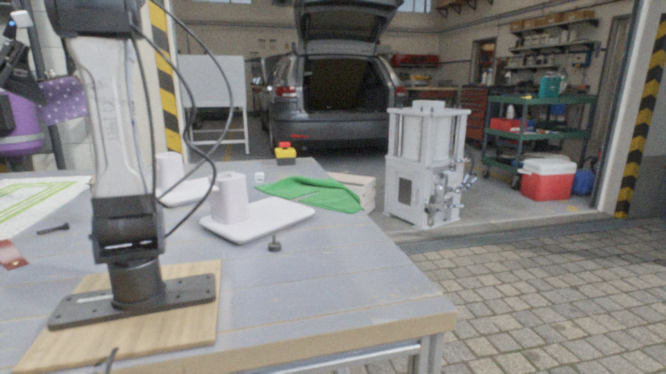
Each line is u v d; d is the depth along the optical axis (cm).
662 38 249.5
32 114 158.0
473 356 143.8
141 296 47.1
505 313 170.9
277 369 47.3
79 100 78.6
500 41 885.5
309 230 76.5
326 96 513.3
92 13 40.6
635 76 268.6
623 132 279.9
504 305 176.0
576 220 282.5
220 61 483.7
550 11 730.5
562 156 373.8
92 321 45.5
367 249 68.0
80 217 83.5
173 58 192.5
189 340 42.9
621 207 285.0
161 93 182.1
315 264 62.4
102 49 42.1
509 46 857.2
